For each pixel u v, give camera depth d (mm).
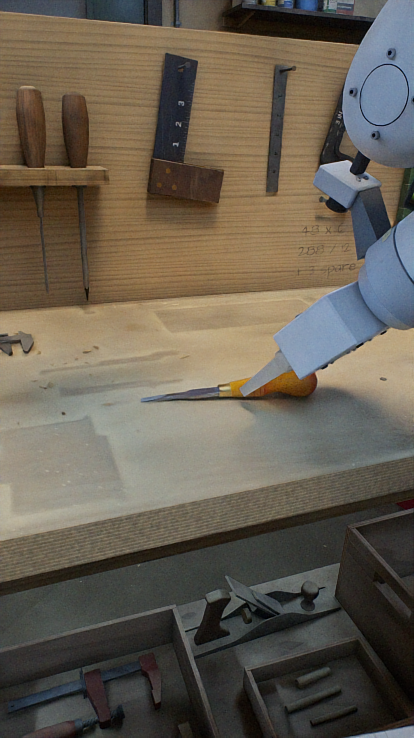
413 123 263
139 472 399
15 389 519
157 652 1010
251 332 685
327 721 900
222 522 388
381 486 432
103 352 611
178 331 681
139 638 995
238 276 839
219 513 383
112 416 475
